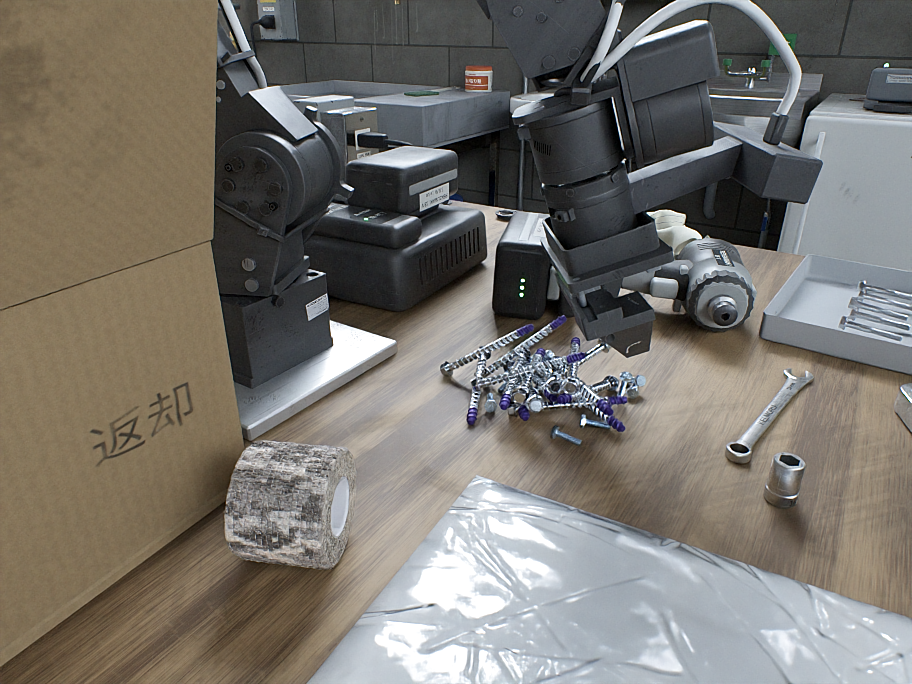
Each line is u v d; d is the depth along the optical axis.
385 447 0.456
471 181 2.961
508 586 0.345
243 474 0.334
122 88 0.266
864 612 0.330
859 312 0.632
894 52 2.008
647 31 0.370
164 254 0.323
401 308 0.648
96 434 0.317
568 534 0.379
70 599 0.324
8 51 0.225
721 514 0.395
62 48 0.239
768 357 0.577
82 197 0.272
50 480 0.301
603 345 0.522
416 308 0.673
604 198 0.429
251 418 0.466
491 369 0.529
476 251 0.760
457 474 0.429
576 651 0.309
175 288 0.337
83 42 0.245
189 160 0.311
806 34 2.108
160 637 0.316
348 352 0.558
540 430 0.475
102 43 0.251
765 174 0.388
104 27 0.249
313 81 3.226
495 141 2.709
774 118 0.412
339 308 0.673
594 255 0.430
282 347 0.519
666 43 0.383
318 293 0.538
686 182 0.438
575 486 0.418
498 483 0.421
